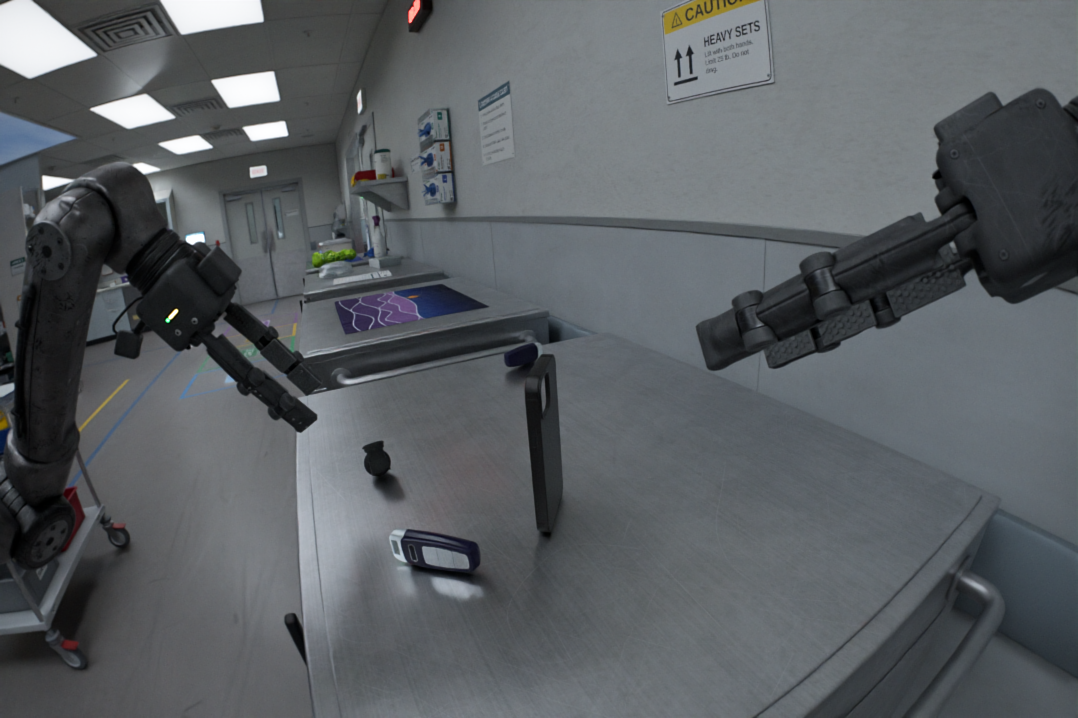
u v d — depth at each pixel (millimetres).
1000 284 137
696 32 712
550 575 388
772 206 684
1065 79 267
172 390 4011
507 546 426
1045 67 283
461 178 1968
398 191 2990
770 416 624
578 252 1240
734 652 294
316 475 558
